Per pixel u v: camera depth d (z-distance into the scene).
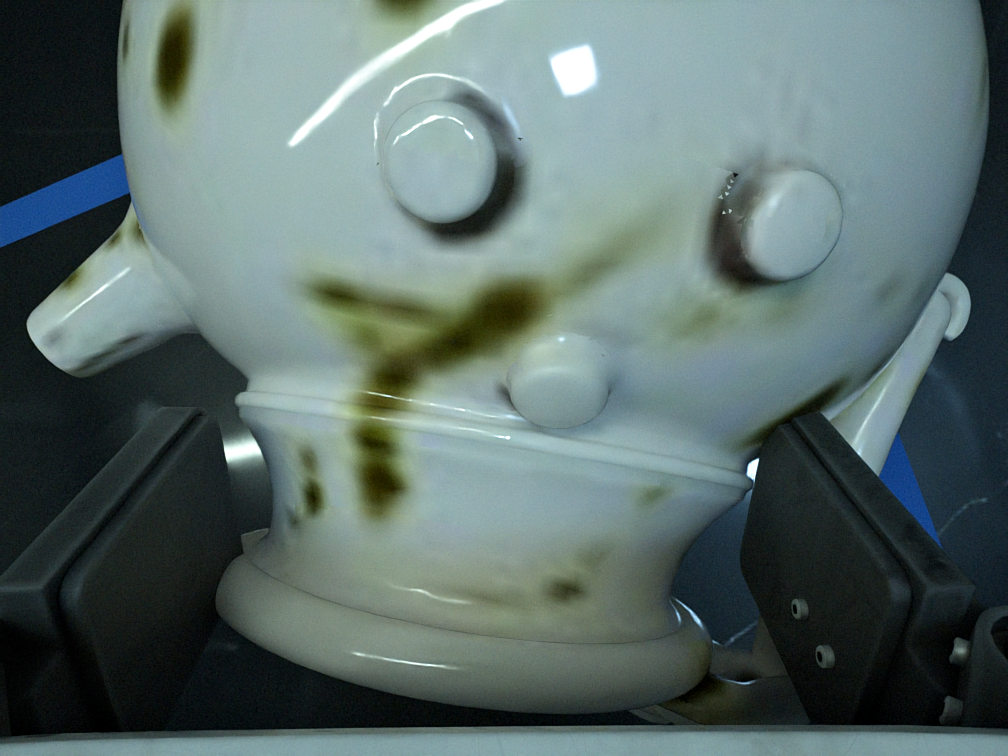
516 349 0.080
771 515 0.102
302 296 0.083
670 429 0.093
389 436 0.089
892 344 0.100
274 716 0.377
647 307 0.077
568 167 0.070
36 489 0.412
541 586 0.096
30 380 0.418
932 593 0.069
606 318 0.077
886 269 0.086
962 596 0.069
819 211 0.071
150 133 0.088
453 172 0.066
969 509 0.324
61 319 0.121
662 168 0.070
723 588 0.341
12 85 0.434
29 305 0.421
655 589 0.109
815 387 0.095
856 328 0.089
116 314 0.121
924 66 0.078
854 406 0.130
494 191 0.069
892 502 0.081
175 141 0.084
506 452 0.087
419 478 0.091
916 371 0.129
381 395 0.091
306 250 0.079
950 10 0.081
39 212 0.424
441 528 0.094
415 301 0.078
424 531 0.094
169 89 0.083
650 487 0.094
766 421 0.098
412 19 0.068
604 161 0.069
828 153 0.074
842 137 0.075
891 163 0.079
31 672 0.066
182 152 0.084
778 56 0.070
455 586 0.094
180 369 0.401
